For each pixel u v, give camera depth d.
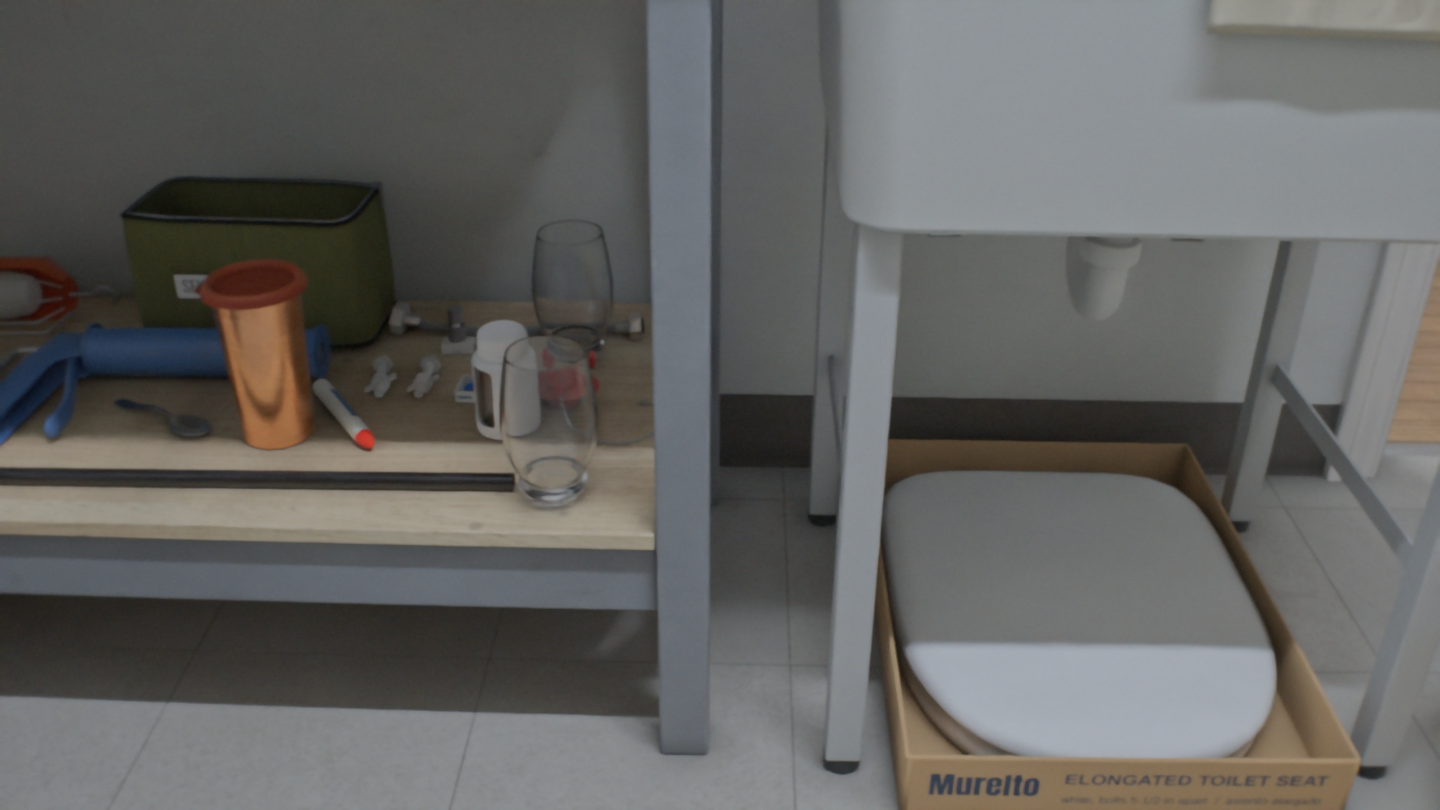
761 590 1.435
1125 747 1.143
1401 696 1.135
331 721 1.249
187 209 1.439
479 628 1.375
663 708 1.187
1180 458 1.582
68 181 1.501
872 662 1.331
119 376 1.338
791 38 1.403
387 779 1.184
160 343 1.300
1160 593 1.332
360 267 1.343
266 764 1.198
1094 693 1.202
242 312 1.135
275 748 1.216
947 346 1.576
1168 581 1.350
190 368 1.307
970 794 1.136
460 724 1.248
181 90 1.446
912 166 0.894
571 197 1.497
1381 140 0.874
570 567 1.125
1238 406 1.602
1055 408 1.610
